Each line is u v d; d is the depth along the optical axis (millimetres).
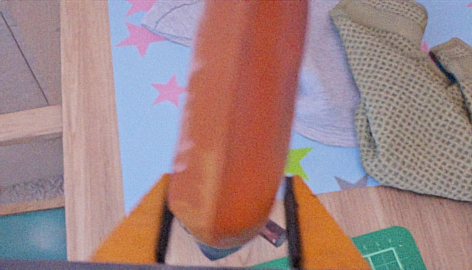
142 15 586
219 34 85
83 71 570
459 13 529
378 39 477
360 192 476
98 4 603
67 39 591
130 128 534
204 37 91
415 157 449
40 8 1061
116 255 106
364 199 473
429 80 452
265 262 465
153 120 533
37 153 1294
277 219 479
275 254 468
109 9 597
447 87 485
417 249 448
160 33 568
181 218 93
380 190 474
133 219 116
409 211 463
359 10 523
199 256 478
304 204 116
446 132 447
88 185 520
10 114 684
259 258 469
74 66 575
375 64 470
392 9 508
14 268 76
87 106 553
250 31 79
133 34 577
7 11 848
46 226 860
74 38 589
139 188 509
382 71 465
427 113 449
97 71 567
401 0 507
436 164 449
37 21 1024
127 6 594
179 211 94
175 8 560
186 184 91
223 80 81
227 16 85
